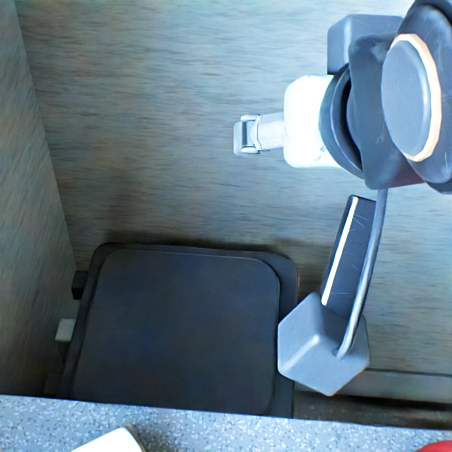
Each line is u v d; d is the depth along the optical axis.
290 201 1.306
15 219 1.128
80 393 1.058
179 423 0.714
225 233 1.384
